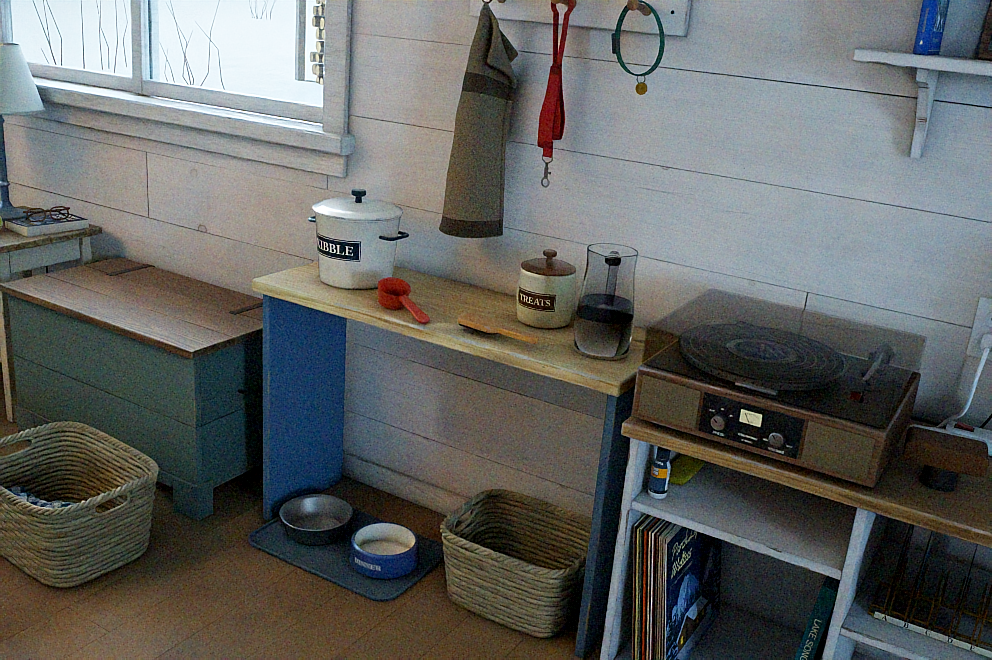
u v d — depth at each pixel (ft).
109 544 7.154
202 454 7.932
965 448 5.118
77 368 8.452
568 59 6.867
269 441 7.904
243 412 8.236
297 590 7.255
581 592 7.083
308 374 8.133
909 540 5.673
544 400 7.665
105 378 8.270
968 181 5.709
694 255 6.729
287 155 8.378
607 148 6.875
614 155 6.860
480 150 6.996
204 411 7.835
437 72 7.458
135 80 9.515
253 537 7.869
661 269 6.884
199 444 7.873
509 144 7.282
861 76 5.883
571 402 7.539
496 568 6.854
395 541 7.922
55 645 6.432
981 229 5.736
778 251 6.414
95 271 9.267
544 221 7.284
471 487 8.268
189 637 6.634
